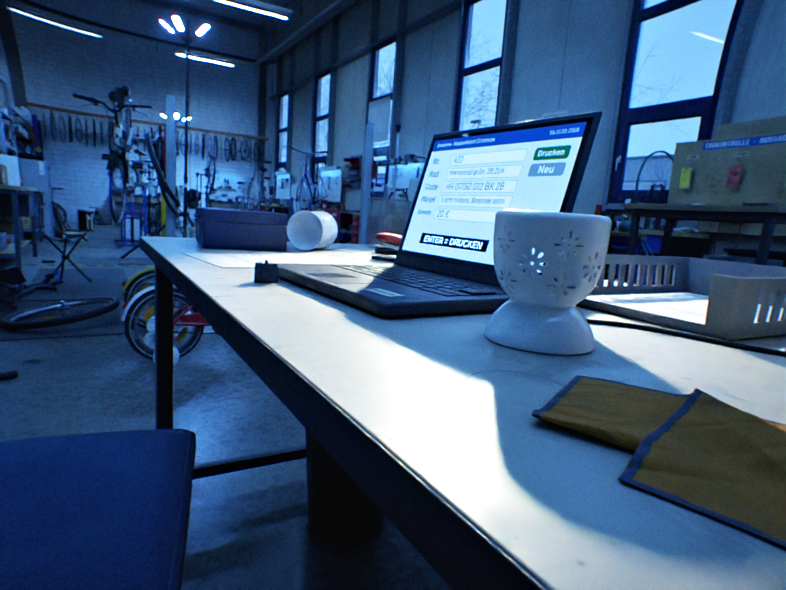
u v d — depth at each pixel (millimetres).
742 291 505
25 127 12466
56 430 1891
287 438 1954
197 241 1279
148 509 666
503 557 162
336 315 505
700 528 184
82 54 13450
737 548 176
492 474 211
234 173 15686
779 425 290
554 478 212
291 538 1369
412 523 207
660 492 203
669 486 207
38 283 4385
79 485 716
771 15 4503
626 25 5411
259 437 1947
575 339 415
